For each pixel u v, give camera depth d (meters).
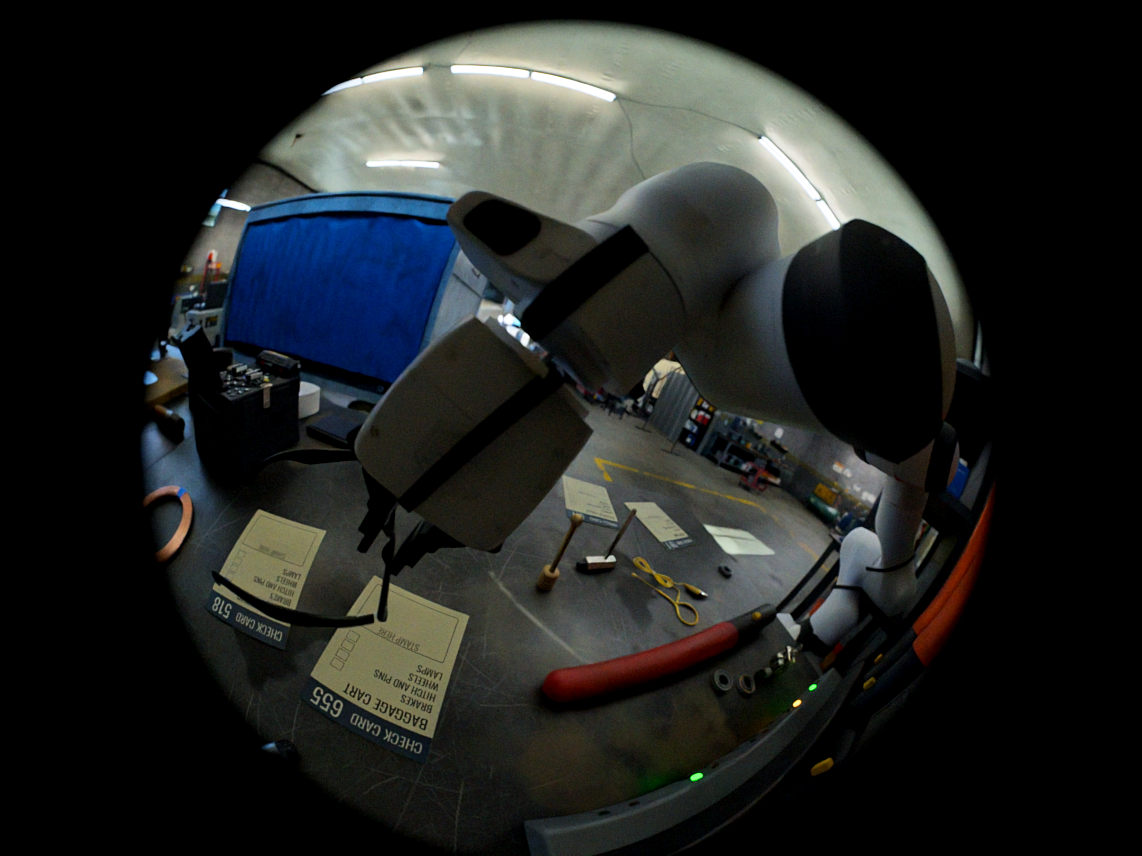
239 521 0.132
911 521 0.182
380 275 1.202
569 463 0.133
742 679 0.203
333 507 0.241
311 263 0.981
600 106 1.566
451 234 1.197
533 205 5.532
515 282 0.102
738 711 0.164
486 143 2.898
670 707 0.173
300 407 0.329
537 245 0.087
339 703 0.081
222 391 0.128
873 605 0.351
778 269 0.075
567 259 0.087
